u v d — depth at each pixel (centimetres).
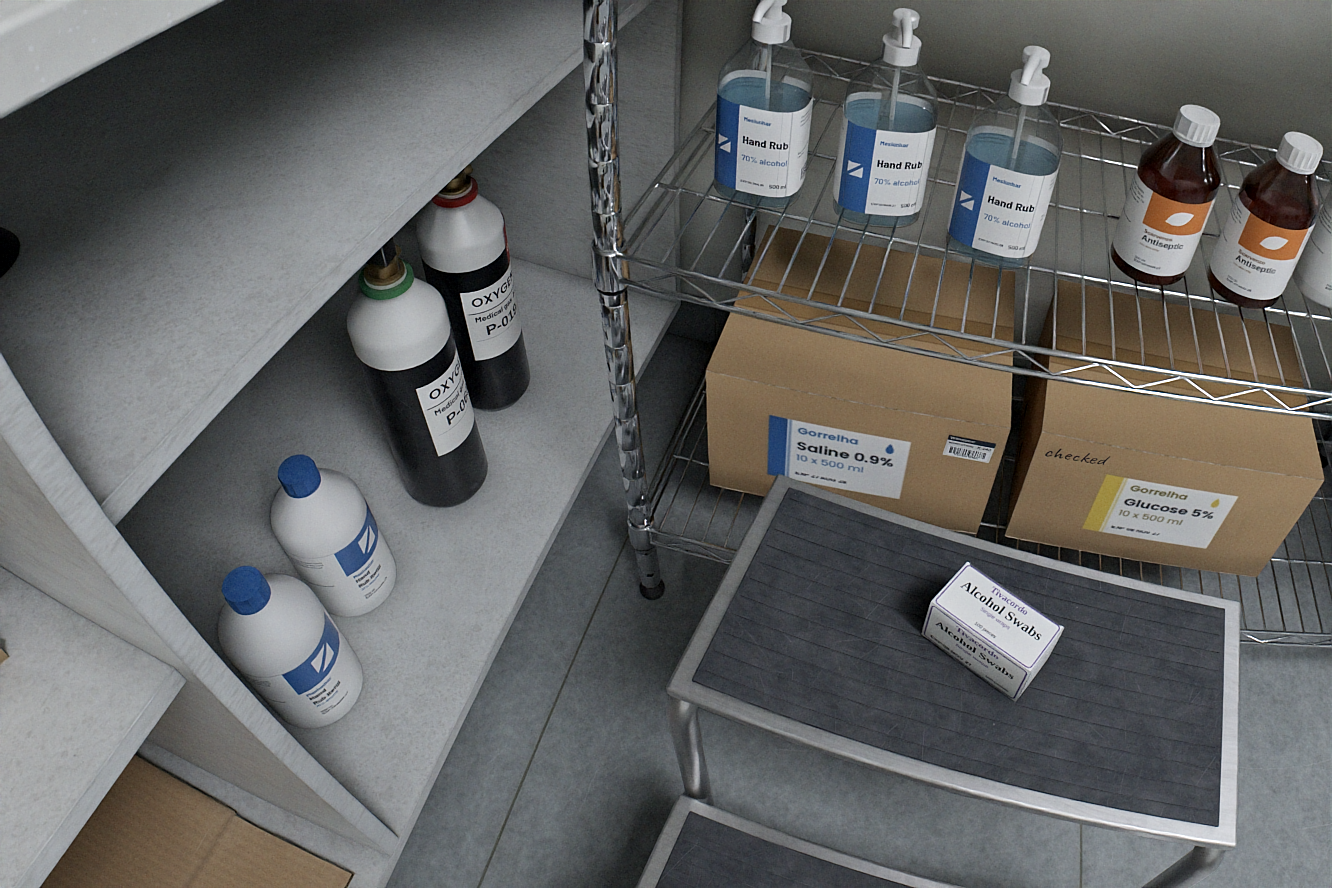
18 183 39.6
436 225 79.0
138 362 33.6
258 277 42.0
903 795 74.3
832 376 83.3
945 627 52.0
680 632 84.9
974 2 100.4
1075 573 62.0
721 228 117.0
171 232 42.1
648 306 115.8
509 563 75.6
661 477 87.5
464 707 60.9
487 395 89.3
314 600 53.7
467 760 63.9
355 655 59.2
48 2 19.0
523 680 73.7
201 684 30.5
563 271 116.8
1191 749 49.5
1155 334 100.2
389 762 53.6
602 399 99.1
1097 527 89.4
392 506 76.1
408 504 77.1
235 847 41.0
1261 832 75.8
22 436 21.3
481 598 71.1
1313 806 79.1
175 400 32.9
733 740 75.3
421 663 62.8
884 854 68.1
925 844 69.9
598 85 56.4
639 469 76.6
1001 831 72.7
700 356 124.6
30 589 29.0
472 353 85.8
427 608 67.8
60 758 23.4
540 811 62.2
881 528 61.7
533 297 110.7
